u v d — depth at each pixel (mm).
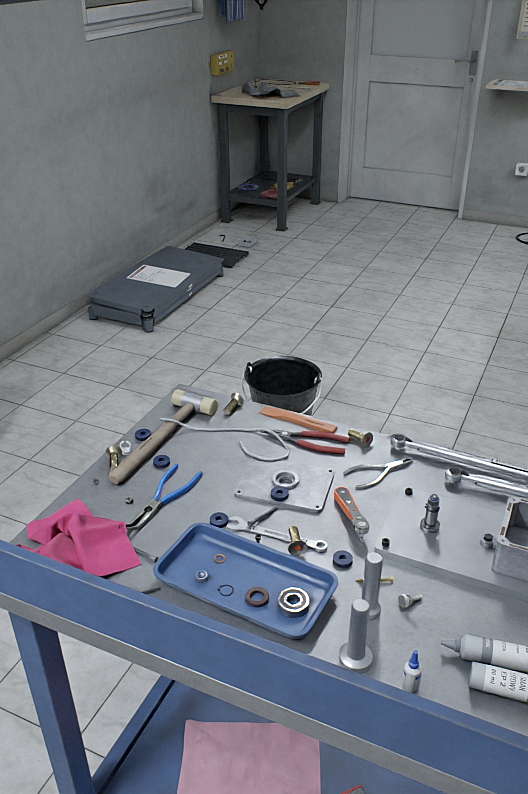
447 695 969
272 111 4692
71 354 3609
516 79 4678
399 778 1591
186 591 1109
